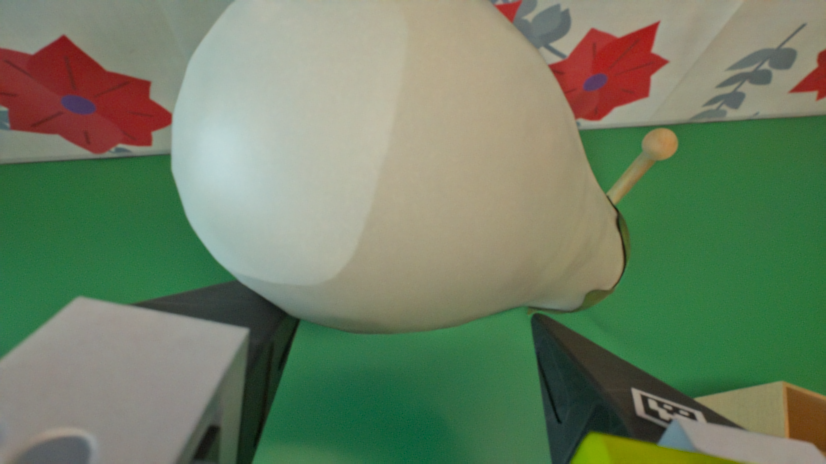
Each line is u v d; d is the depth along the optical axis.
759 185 0.310
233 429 0.067
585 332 0.251
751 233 0.291
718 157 0.319
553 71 0.265
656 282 0.269
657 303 0.263
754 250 0.286
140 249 0.251
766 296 0.271
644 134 0.323
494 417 0.227
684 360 0.249
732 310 0.265
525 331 0.248
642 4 0.231
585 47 0.252
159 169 0.275
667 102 0.307
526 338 0.247
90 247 0.249
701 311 0.263
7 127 0.244
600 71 0.271
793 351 0.257
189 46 0.216
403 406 0.225
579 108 0.299
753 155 0.322
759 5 0.243
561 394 0.106
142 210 0.262
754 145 0.327
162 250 0.252
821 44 0.278
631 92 0.292
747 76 0.294
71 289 0.238
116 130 0.257
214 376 0.054
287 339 0.105
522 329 0.249
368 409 0.223
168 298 0.085
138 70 0.224
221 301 0.089
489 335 0.246
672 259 0.277
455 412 0.226
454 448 0.219
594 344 0.116
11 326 0.227
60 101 0.234
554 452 0.102
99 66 0.218
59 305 0.233
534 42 0.243
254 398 0.076
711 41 0.262
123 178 0.270
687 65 0.277
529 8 0.224
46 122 0.245
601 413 0.088
